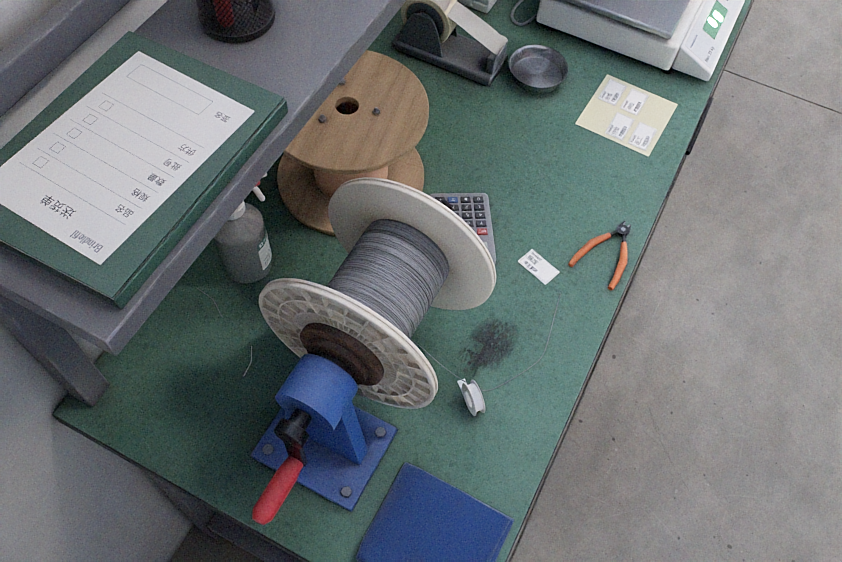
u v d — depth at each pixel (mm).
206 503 998
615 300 1184
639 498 1849
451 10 1350
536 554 1770
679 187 2358
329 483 1006
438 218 908
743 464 1906
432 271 949
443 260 964
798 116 2540
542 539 1789
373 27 840
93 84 737
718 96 2571
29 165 681
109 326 625
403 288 915
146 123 713
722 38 1448
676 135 1368
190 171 686
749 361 2057
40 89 785
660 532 1810
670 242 2249
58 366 940
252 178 731
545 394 1096
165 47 767
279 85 774
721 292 2166
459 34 1479
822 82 2629
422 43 1404
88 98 726
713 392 2004
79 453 1166
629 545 1791
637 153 1342
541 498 1838
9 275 646
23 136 699
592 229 1252
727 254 2236
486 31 1487
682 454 1912
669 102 1409
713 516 1835
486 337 1139
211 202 693
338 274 937
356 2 844
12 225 649
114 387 1072
